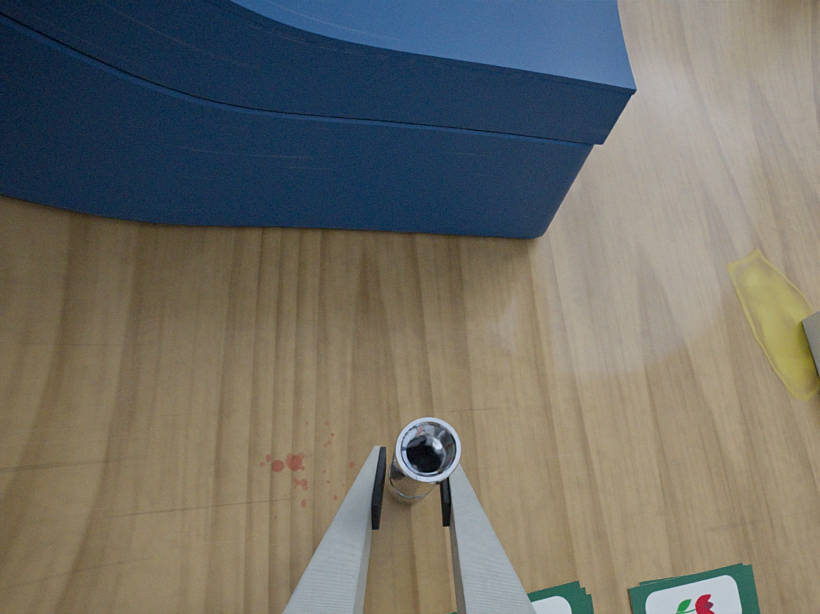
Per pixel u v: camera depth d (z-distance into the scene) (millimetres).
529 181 178
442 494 132
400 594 164
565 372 206
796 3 333
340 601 87
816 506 221
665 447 208
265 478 163
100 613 141
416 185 173
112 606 142
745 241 261
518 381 199
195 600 147
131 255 172
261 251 186
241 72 123
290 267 187
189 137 140
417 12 127
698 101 288
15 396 152
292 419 171
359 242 198
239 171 154
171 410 161
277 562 156
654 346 223
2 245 164
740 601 195
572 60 138
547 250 222
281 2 115
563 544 184
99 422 154
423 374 189
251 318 177
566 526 186
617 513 193
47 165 152
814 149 304
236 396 168
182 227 180
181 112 133
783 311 252
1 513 144
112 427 155
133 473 152
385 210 185
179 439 159
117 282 168
